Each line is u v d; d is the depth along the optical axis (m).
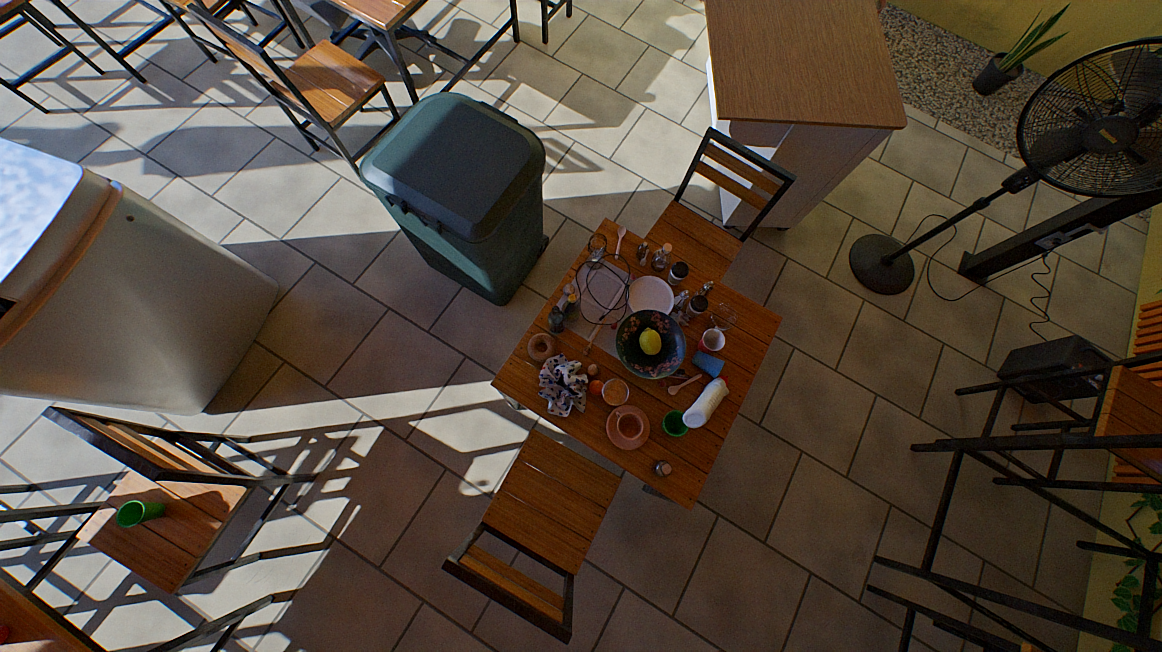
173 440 1.625
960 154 2.876
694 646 1.896
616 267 1.640
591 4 3.059
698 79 2.914
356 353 2.184
